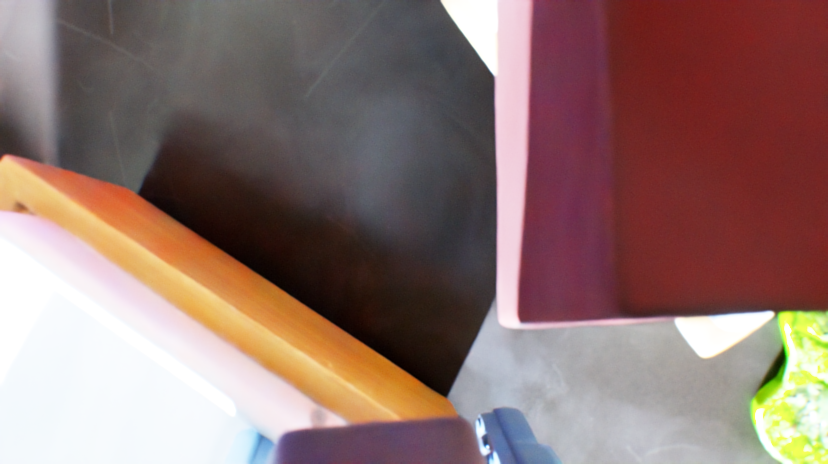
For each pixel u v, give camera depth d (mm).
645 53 50
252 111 169
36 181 145
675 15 50
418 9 154
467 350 172
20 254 135
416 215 166
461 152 160
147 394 169
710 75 50
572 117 60
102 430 173
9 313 150
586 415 168
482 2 103
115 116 178
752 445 161
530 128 77
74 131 182
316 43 161
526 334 167
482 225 163
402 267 170
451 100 157
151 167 180
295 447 76
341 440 77
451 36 154
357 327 177
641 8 50
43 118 184
